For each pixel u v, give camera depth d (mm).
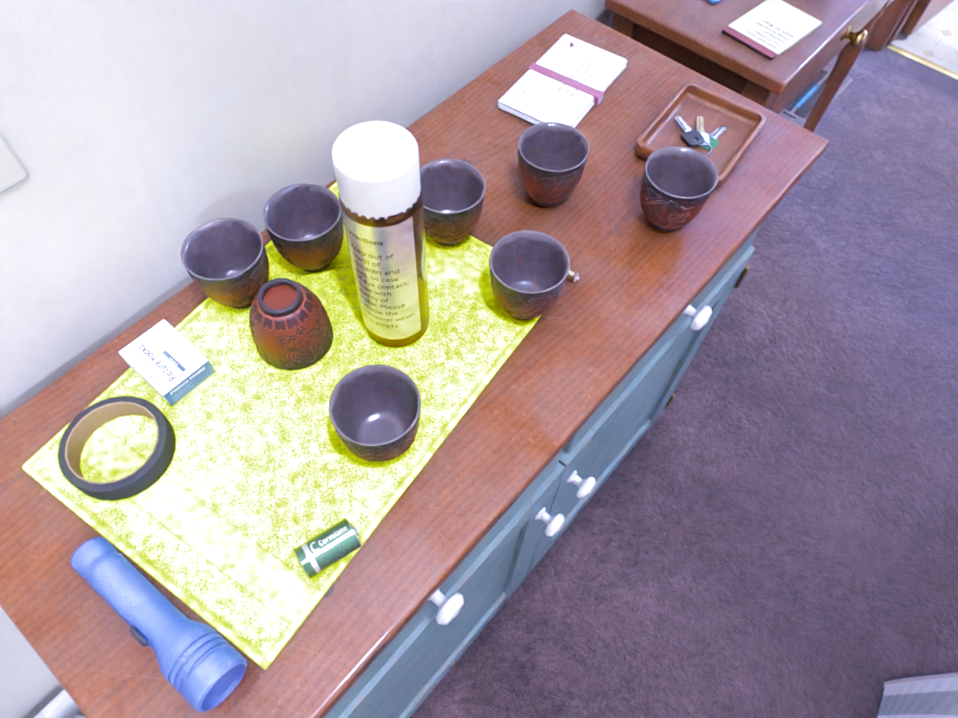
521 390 650
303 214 704
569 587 1363
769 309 1720
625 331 687
